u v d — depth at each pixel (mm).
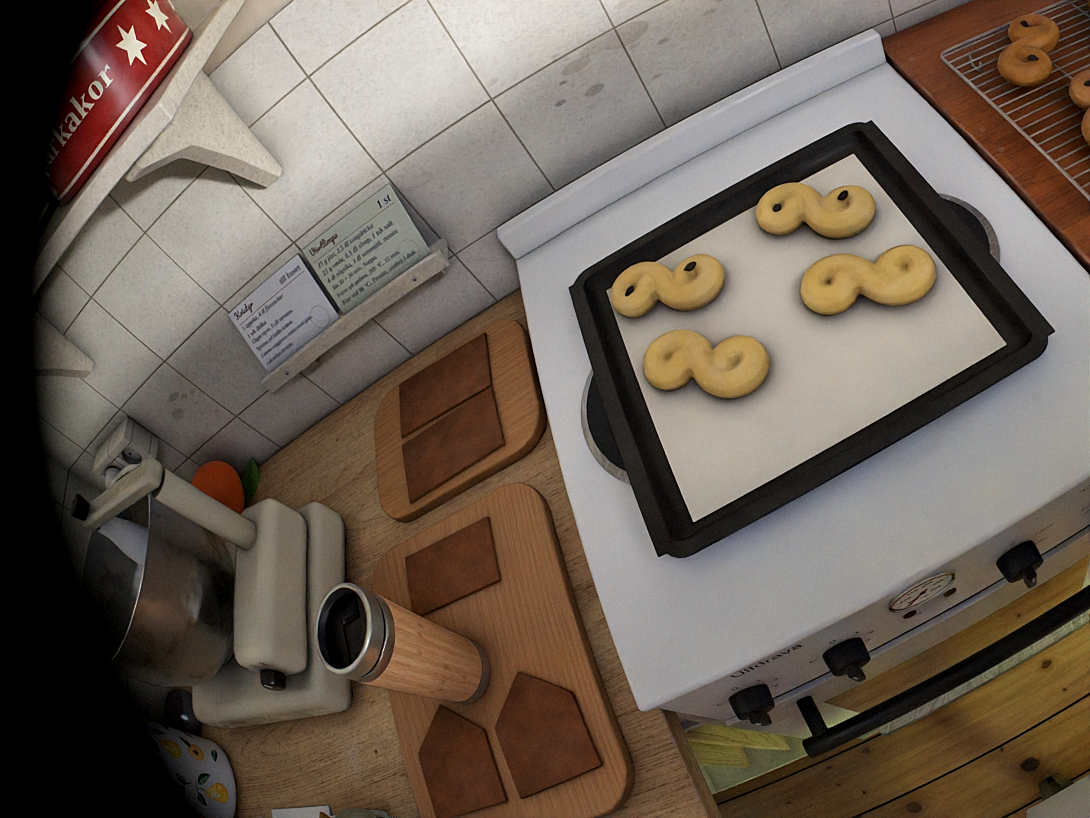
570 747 537
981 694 1225
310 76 562
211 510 521
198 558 524
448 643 547
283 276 683
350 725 591
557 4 662
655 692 510
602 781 520
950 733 1195
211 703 545
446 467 732
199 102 464
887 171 734
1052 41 757
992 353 603
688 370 636
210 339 671
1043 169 705
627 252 737
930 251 672
